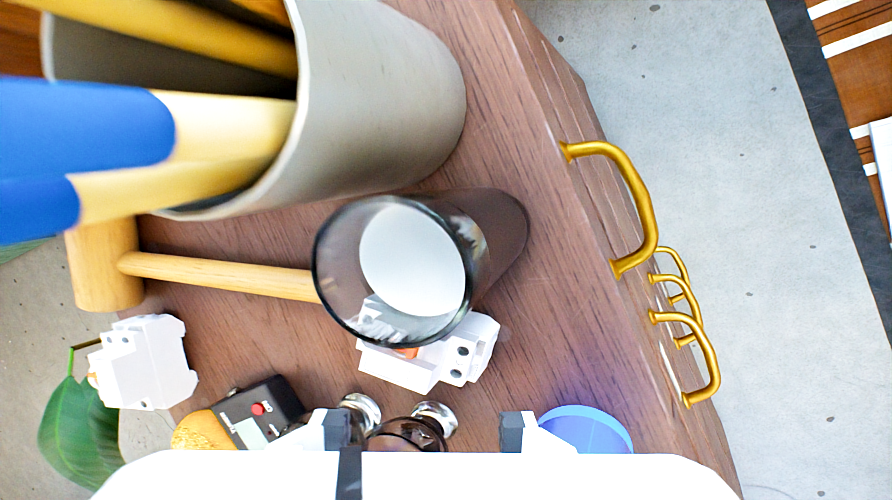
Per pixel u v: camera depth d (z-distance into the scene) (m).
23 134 0.099
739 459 1.124
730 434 1.117
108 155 0.119
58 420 0.569
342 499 0.147
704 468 0.177
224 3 0.257
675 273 1.070
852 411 1.026
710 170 1.001
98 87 0.122
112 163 0.122
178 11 0.214
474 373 0.331
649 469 0.177
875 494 1.052
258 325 0.431
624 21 0.984
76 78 0.219
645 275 0.672
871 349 0.988
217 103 0.156
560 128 0.439
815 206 0.958
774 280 1.012
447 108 0.294
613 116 1.033
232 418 0.431
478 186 0.338
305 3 0.173
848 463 1.053
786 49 0.912
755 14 0.915
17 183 0.140
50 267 1.721
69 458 0.562
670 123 1.003
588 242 0.324
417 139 0.273
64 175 0.116
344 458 0.177
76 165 0.114
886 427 1.014
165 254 0.446
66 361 1.821
